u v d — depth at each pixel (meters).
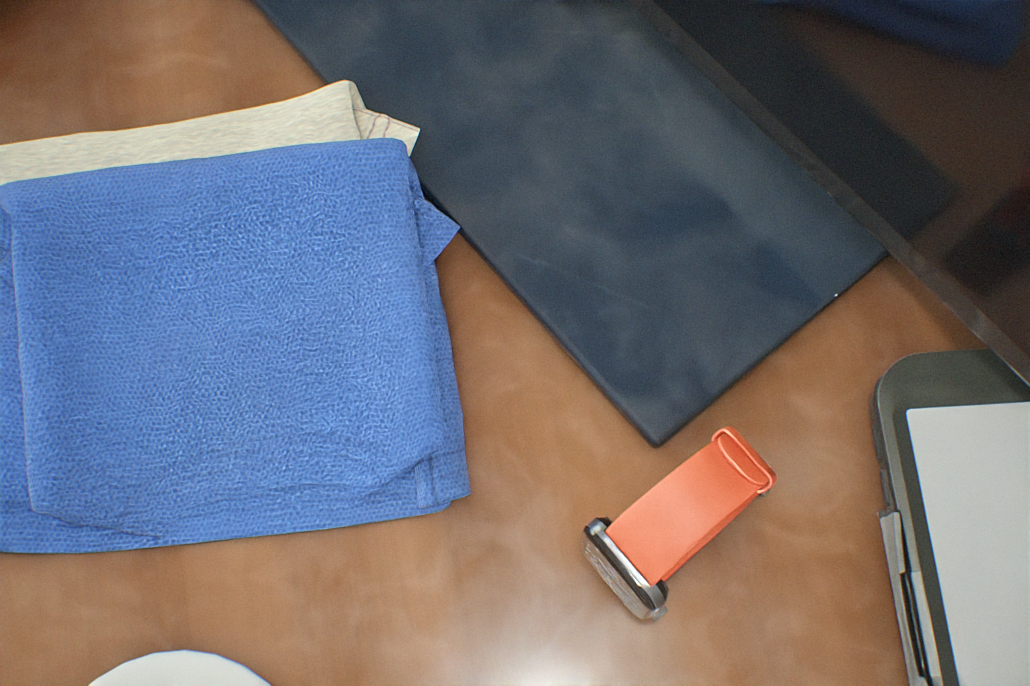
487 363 0.444
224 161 0.445
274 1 0.492
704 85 0.478
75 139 0.462
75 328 0.425
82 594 0.410
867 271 0.448
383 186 0.439
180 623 0.406
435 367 0.424
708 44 0.383
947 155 0.318
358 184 0.439
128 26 0.501
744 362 0.432
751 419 0.436
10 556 0.415
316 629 0.406
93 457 0.416
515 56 0.482
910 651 0.391
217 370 0.432
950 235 0.340
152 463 0.421
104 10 0.504
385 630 0.406
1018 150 0.294
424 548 0.417
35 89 0.489
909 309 0.453
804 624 0.408
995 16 0.271
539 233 0.451
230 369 0.432
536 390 0.440
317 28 0.487
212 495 0.420
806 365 0.444
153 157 0.457
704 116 0.472
